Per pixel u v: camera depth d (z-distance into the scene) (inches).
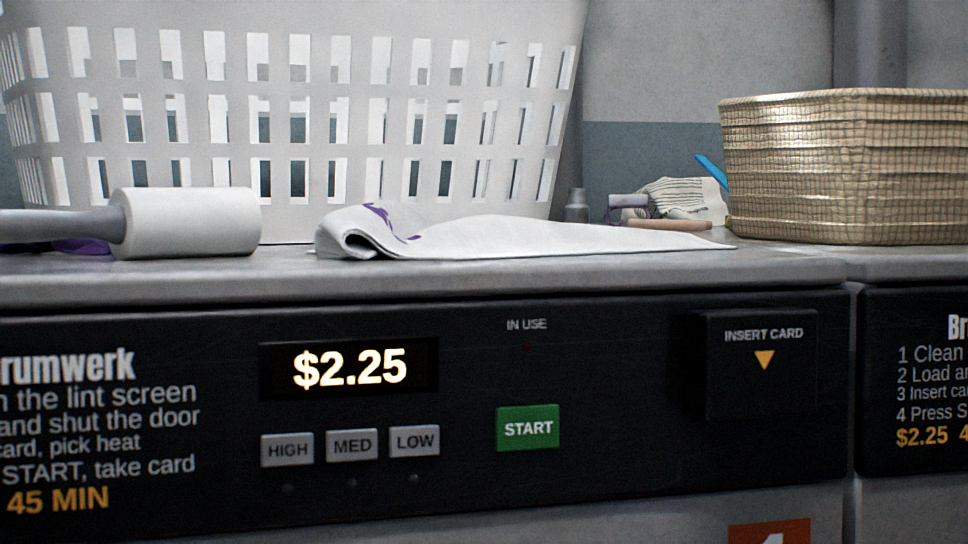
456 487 39.19
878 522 44.21
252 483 37.27
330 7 49.41
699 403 40.55
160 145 48.12
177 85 47.97
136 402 36.11
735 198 55.04
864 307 43.42
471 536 39.69
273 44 48.91
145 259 41.71
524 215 53.67
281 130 49.54
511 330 39.42
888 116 48.06
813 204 50.16
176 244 41.51
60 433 35.56
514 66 52.32
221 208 42.14
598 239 46.23
